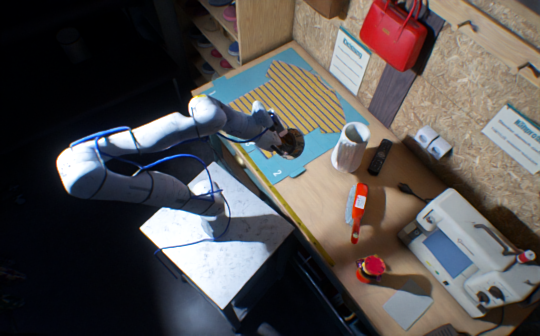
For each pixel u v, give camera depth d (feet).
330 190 4.940
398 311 4.197
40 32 7.045
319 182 4.996
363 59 5.099
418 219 4.186
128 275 7.169
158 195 3.034
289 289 7.097
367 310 4.199
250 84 5.809
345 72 5.597
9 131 6.965
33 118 7.114
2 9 10.875
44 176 8.193
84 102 7.341
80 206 7.858
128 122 8.960
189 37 7.967
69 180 2.448
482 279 3.728
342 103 5.657
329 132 5.363
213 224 4.083
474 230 3.711
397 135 5.365
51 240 7.481
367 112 5.602
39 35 7.096
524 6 2.203
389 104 5.130
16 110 7.195
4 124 7.038
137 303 6.918
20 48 10.109
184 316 6.822
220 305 4.160
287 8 5.759
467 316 4.188
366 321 4.527
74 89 7.477
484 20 3.370
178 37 8.298
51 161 8.384
